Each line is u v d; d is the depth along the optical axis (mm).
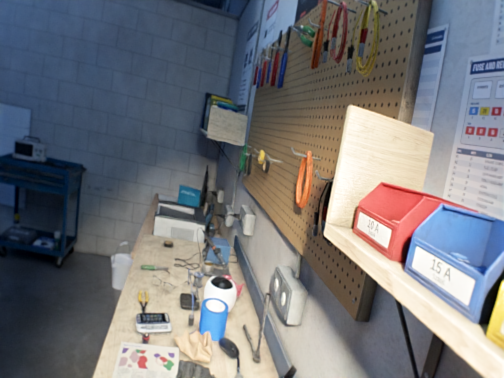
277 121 1452
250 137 2001
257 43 2328
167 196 3673
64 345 2250
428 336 518
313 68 1031
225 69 3707
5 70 3167
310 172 916
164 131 3672
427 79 593
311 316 960
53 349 2177
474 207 460
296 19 1477
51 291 2811
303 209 1030
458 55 522
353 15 850
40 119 3342
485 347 225
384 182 482
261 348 1226
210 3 8801
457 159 503
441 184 535
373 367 648
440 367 482
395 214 500
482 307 260
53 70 3291
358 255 416
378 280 369
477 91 474
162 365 1012
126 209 3722
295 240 1064
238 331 1295
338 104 880
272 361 1168
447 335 262
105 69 3417
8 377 1814
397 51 642
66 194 3081
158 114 3625
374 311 673
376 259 384
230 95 3542
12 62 3172
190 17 3525
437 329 274
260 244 1607
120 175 3643
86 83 3395
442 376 475
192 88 3661
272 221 1459
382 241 414
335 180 504
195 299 1402
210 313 1183
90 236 3678
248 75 2562
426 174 574
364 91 755
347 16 803
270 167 1470
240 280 1739
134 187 3701
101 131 3516
